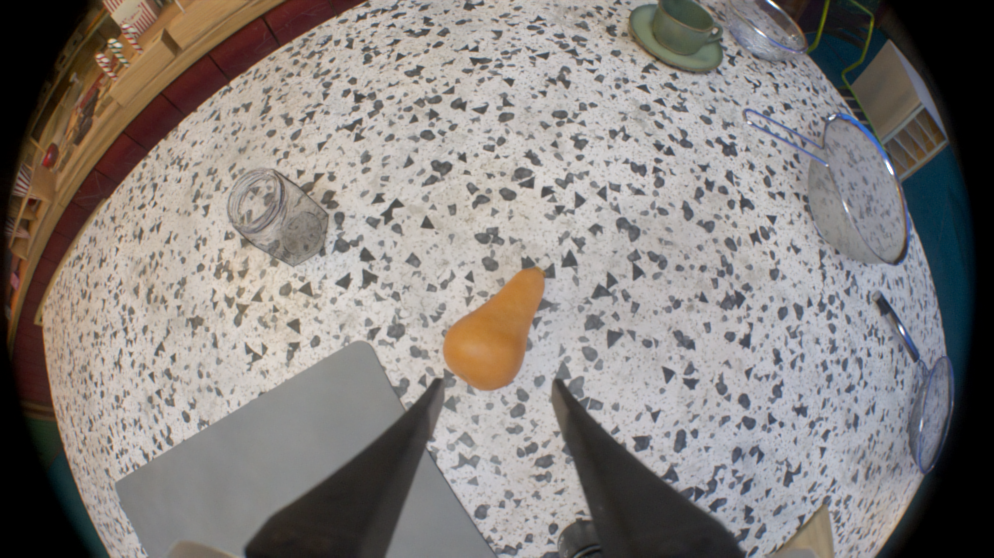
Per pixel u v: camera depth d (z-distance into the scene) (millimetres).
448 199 388
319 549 52
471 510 315
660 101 410
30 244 369
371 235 383
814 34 1517
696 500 303
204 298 376
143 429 338
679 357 340
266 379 351
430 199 389
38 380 595
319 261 379
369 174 400
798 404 317
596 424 115
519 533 307
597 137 399
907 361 305
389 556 301
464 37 445
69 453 317
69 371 359
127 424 339
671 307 352
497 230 377
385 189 394
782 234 364
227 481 320
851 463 286
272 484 320
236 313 370
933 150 715
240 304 372
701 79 419
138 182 432
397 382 347
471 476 324
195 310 373
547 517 310
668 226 371
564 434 130
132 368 358
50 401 738
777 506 289
